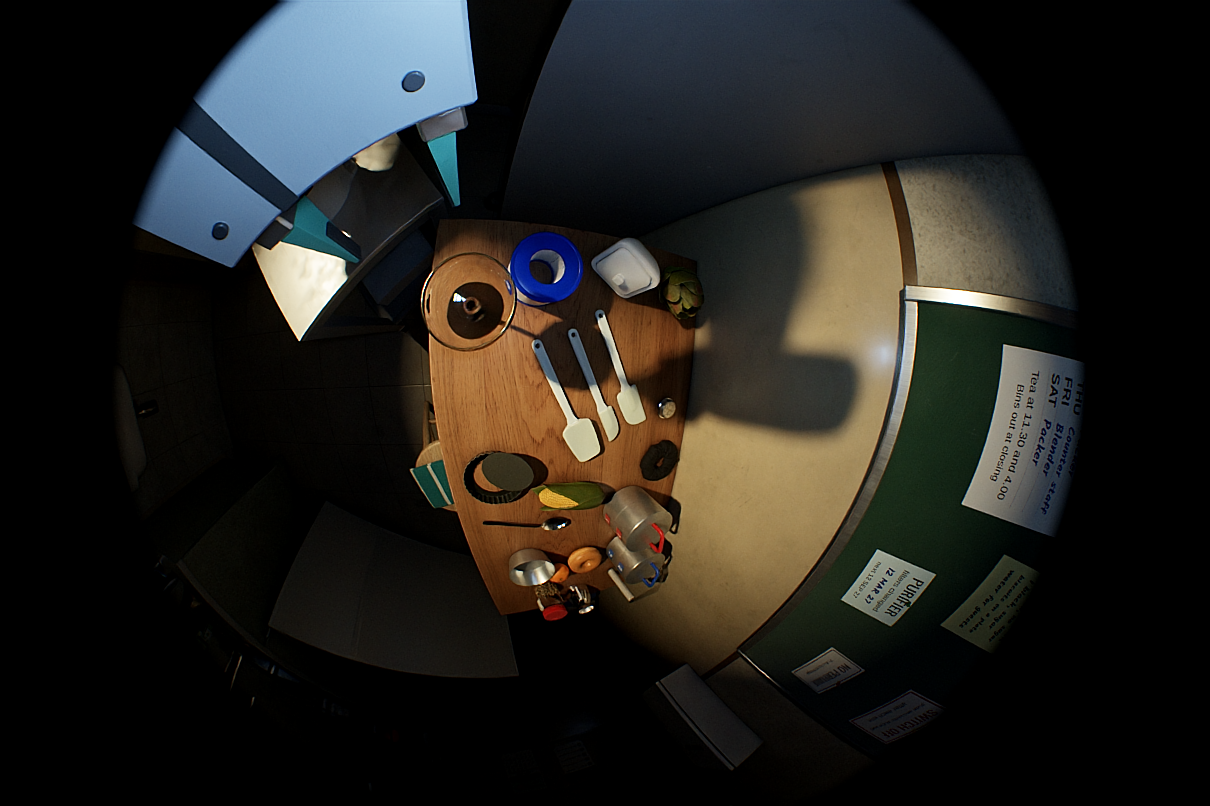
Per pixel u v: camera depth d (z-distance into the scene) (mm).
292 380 590
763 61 75
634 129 247
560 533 509
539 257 364
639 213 561
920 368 133
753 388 428
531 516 468
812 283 294
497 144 833
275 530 324
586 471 505
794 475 330
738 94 135
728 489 471
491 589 455
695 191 408
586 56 116
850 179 172
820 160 184
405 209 280
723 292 481
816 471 290
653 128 239
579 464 494
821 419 293
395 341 857
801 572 261
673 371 557
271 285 167
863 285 210
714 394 524
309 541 434
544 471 463
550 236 313
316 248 56
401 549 826
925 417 123
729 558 432
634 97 180
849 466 235
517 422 423
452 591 809
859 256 205
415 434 958
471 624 689
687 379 582
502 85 569
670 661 522
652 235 683
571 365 449
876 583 118
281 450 555
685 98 167
